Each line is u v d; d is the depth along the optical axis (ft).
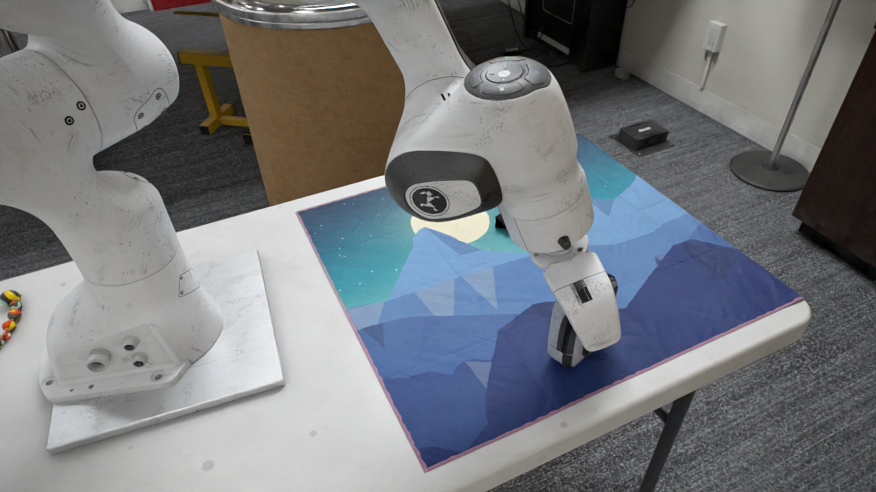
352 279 2.873
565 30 10.485
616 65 10.530
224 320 2.628
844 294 6.028
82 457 2.177
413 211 1.790
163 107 2.066
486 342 2.540
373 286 2.831
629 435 4.863
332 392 2.368
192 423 2.275
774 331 2.547
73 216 1.897
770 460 4.658
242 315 2.648
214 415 2.301
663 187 7.579
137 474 2.118
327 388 2.384
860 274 6.246
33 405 2.361
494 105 1.527
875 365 5.335
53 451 2.176
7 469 2.148
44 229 7.265
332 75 4.560
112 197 1.948
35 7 1.481
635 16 9.807
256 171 8.153
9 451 2.205
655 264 2.894
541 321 2.624
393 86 4.823
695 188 7.542
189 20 13.019
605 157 3.650
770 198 7.331
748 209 7.171
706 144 8.364
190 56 8.509
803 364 5.366
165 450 2.189
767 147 8.224
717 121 8.864
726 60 8.446
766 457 4.679
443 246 3.046
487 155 1.639
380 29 1.793
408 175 1.697
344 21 4.304
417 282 2.844
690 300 2.700
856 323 5.724
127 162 8.436
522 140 1.574
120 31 1.763
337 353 2.522
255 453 2.169
